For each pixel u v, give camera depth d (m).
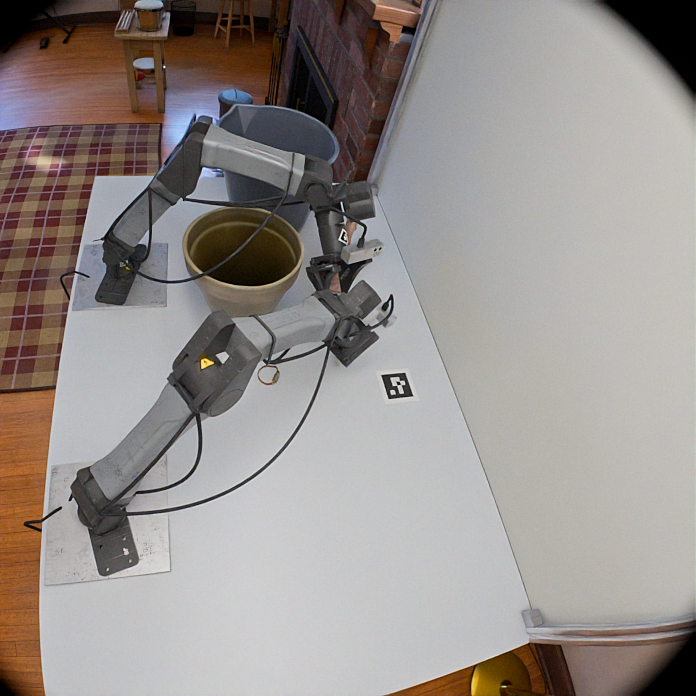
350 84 1.451
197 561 0.681
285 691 0.603
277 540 0.728
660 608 0.484
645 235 0.500
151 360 0.862
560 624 0.667
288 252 0.893
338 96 1.580
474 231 0.869
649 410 0.515
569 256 0.632
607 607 0.577
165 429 0.545
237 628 0.639
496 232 0.801
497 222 0.795
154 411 0.553
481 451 0.899
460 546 0.791
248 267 0.976
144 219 0.788
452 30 0.852
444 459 0.886
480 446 0.902
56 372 1.531
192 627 0.625
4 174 2.035
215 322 0.524
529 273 0.724
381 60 1.199
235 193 0.975
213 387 0.530
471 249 0.885
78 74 2.748
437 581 0.746
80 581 0.614
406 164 1.137
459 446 0.911
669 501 0.485
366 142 1.416
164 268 0.989
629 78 0.476
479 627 0.714
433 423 0.929
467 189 0.878
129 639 0.594
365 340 0.837
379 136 1.406
